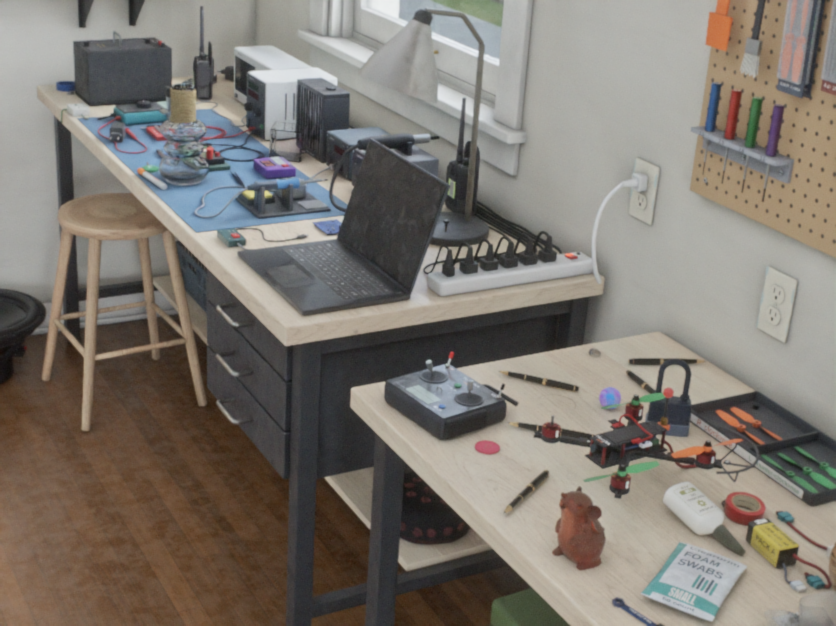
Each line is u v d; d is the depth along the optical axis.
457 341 2.553
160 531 3.095
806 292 2.124
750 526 1.784
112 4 3.805
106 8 3.801
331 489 3.316
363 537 3.123
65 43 3.783
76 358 3.920
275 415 2.468
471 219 2.802
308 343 2.333
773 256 2.180
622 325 2.580
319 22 3.582
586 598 1.656
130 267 4.150
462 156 2.855
